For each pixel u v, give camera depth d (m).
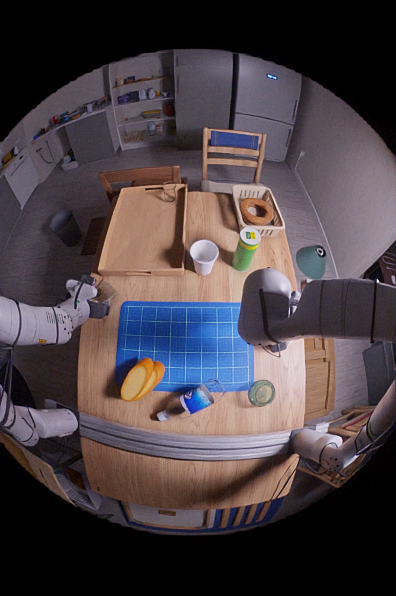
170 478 0.506
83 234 1.810
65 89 0.991
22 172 1.702
